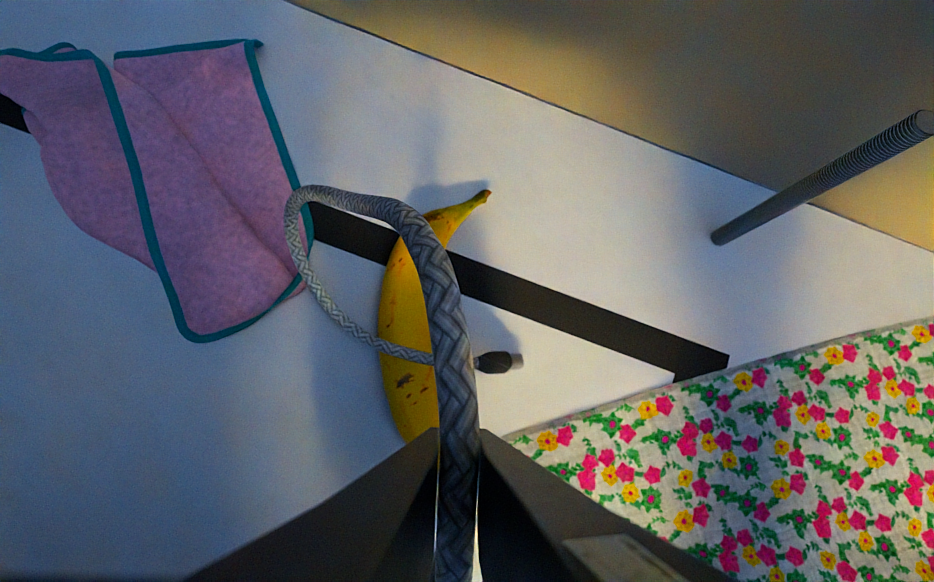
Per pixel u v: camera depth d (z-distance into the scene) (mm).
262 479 294
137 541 282
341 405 306
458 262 332
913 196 321
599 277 338
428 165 345
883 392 336
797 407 329
